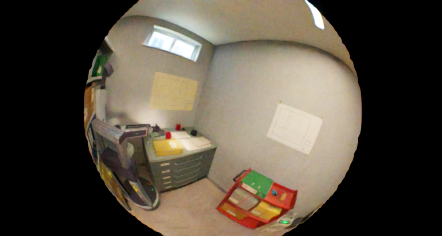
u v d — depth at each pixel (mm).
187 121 1883
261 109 1134
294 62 849
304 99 797
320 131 641
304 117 790
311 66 704
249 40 1247
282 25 621
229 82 1470
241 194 765
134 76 912
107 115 649
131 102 984
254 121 1184
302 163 724
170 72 1330
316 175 535
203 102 1840
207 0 497
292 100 892
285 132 917
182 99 1653
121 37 409
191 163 1199
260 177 870
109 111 679
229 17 798
